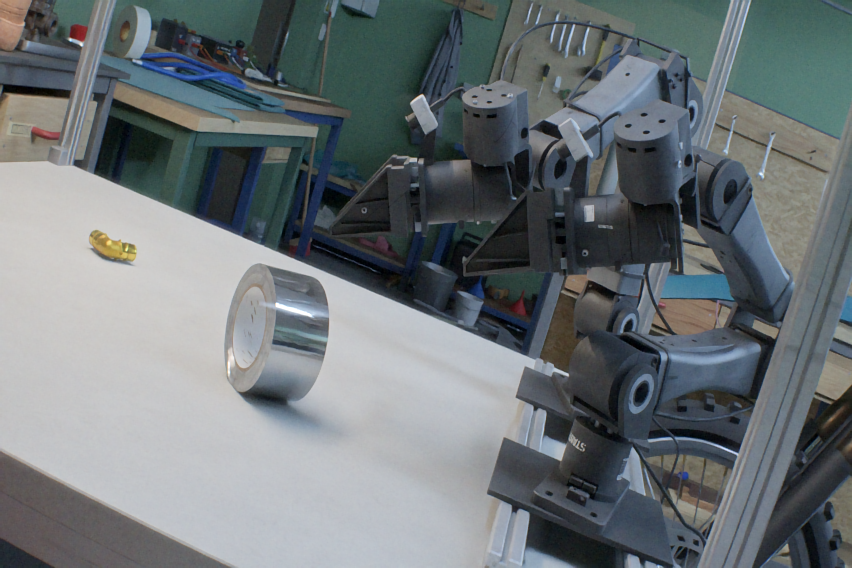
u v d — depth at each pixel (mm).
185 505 818
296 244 6242
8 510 792
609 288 1426
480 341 1851
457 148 6132
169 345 1181
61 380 957
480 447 1261
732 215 1066
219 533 796
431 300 6224
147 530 763
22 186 1647
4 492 780
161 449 902
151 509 788
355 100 6876
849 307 1883
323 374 1306
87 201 1727
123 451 866
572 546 1054
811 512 1840
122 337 1143
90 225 1576
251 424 1046
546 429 1452
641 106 1323
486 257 1036
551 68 6660
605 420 1055
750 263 1113
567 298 4141
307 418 1128
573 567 1000
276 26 5912
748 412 4078
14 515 791
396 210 1159
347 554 847
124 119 2570
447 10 6738
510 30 6675
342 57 6863
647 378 1030
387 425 1209
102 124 2402
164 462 879
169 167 2564
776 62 6467
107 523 768
